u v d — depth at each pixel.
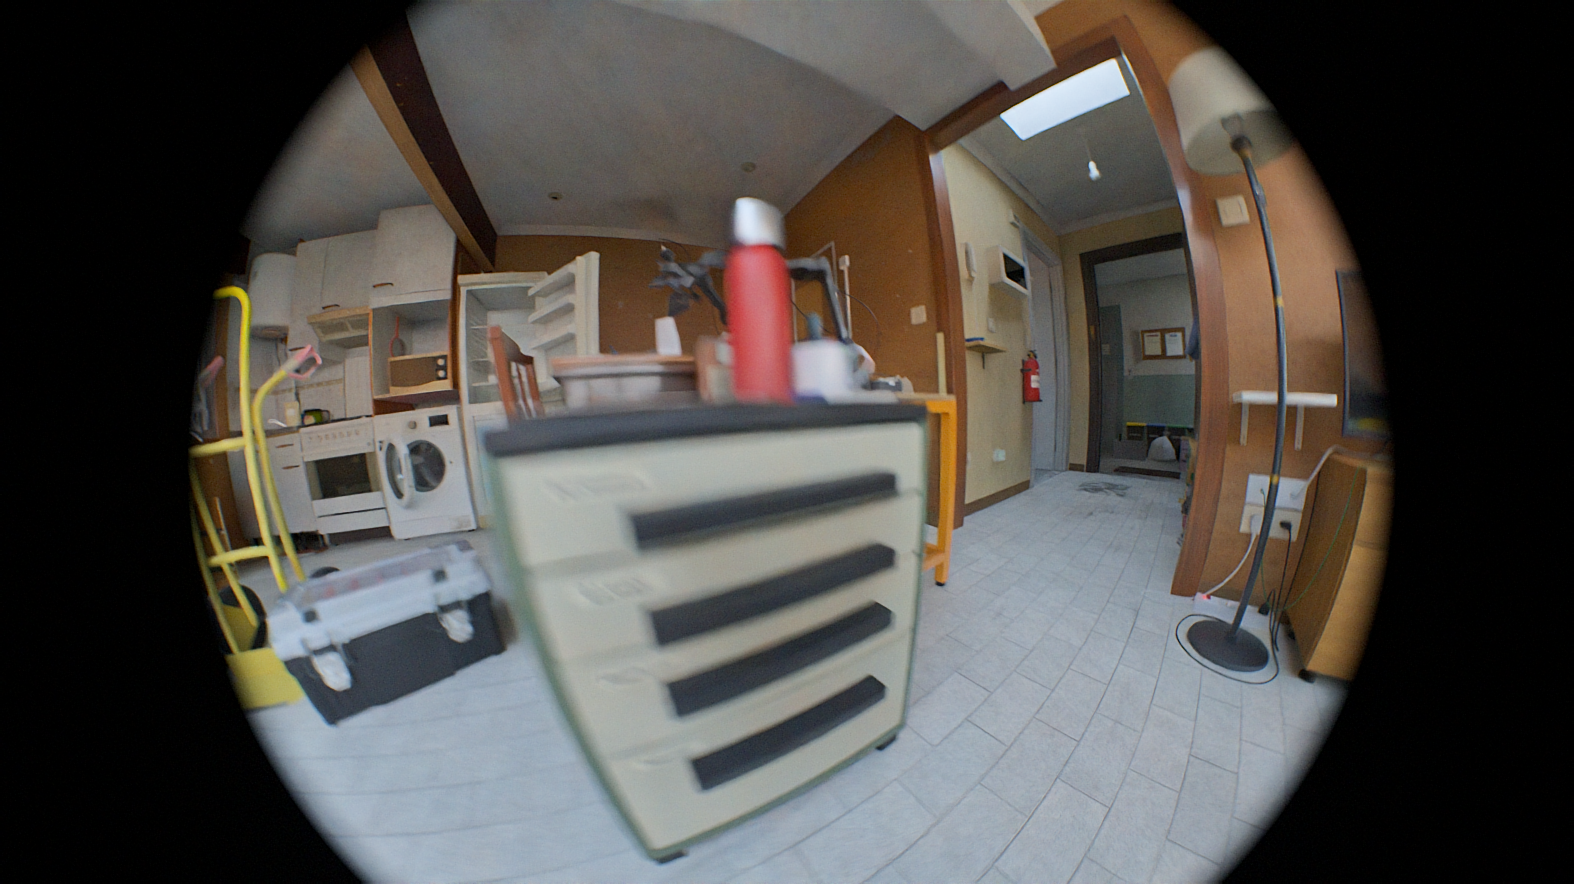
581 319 1.583
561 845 0.282
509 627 0.822
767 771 0.340
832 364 0.415
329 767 0.211
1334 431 0.302
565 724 0.221
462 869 0.190
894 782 0.418
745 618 0.263
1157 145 1.042
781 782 0.355
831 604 0.355
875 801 0.389
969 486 1.734
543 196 1.744
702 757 0.286
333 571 0.570
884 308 1.723
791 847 0.324
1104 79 0.856
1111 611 0.735
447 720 0.444
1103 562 1.015
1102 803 0.280
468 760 0.374
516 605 0.201
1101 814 0.264
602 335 2.537
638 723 0.254
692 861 0.297
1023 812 0.315
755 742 0.308
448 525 1.624
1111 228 1.957
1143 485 1.957
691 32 0.828
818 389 0.418
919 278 1.488
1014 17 0.495
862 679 0.399
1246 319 0.474
